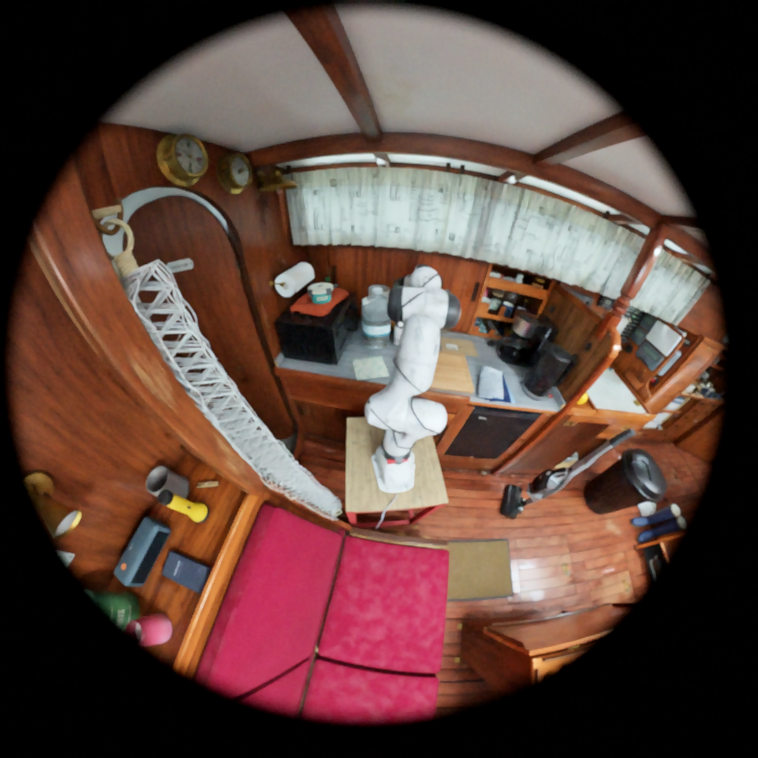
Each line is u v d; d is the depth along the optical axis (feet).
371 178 2.313
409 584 2.153
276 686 0.779
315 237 3.038
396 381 1.820
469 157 1.442
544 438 3.429
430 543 2.652
